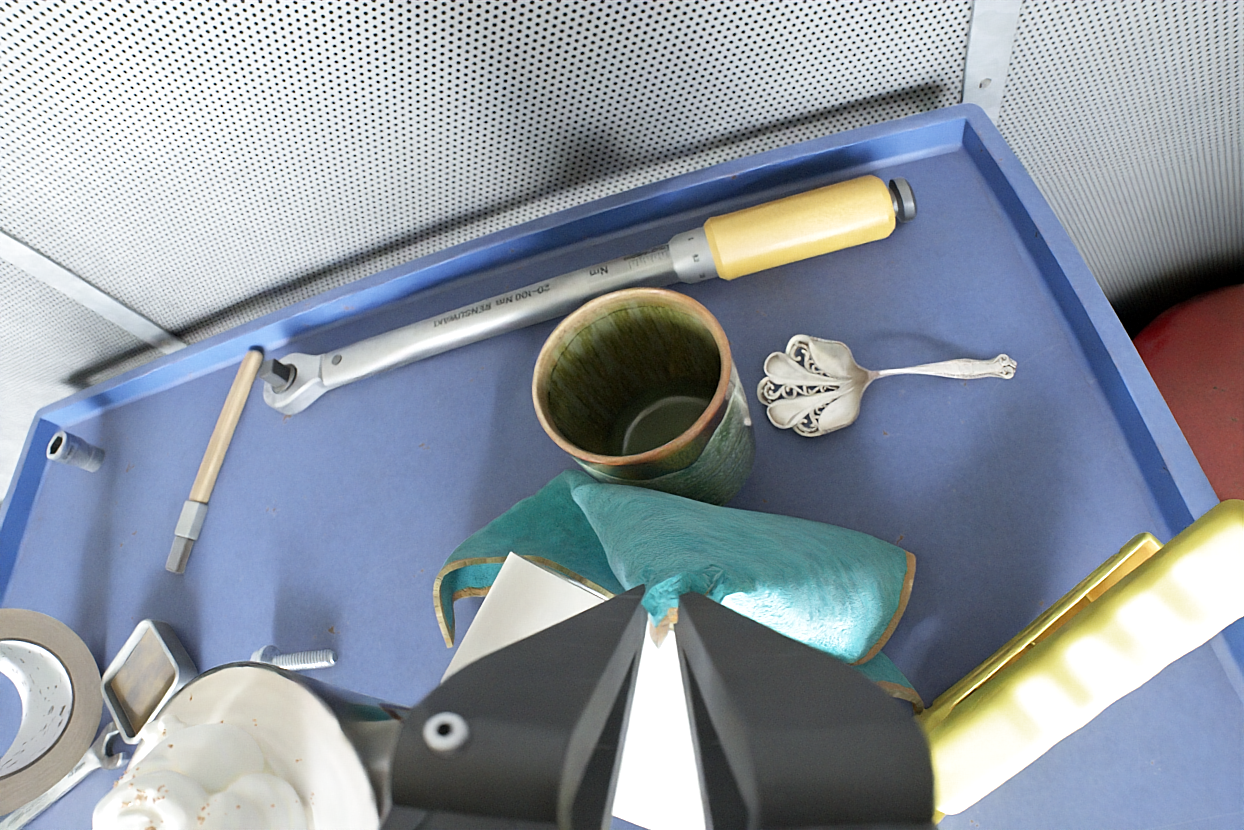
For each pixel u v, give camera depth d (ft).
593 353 0.857
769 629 0.330
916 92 1.161
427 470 1.136
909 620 0.783
